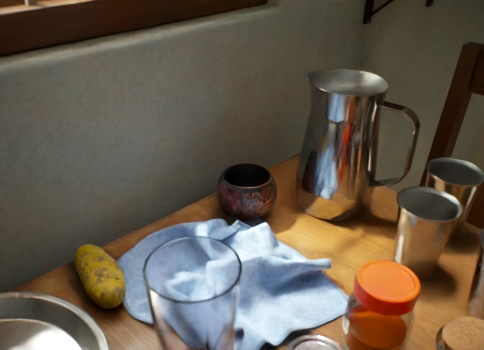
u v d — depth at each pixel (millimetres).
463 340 412
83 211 650
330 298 569
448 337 418
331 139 643
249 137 820
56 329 500
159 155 700
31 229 608
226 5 715
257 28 731
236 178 740
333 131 638
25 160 566
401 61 1066
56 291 580
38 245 624
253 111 801
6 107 526
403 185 1349
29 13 534
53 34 561
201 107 718
